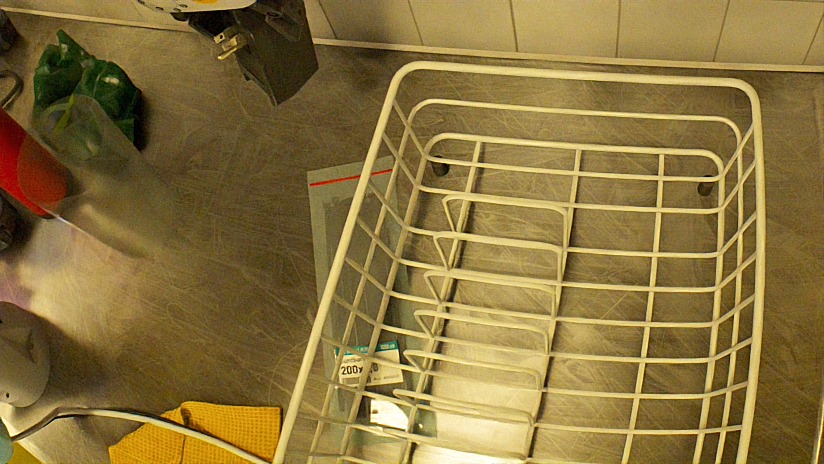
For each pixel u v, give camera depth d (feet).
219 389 1.338
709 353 1.163
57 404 1.268
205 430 1.238
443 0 1.874
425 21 1.972
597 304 1.391
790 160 1.536
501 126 1.833
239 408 1.264
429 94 1.963
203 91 2.133
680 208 1.457
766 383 1.110
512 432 1.183
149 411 1.280
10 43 2.565
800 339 1.163
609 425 1.147
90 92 2.094
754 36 1.679
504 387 1.276
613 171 1.655
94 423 1.233
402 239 1.543
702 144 1.649
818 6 1.521
